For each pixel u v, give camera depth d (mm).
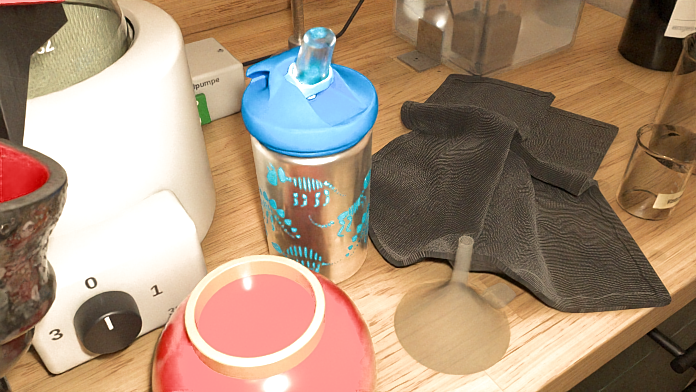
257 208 451
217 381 261
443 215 427
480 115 463
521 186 426
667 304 374
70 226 314
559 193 453
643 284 382
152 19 363
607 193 459
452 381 335
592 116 543
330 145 306
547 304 376
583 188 434
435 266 403
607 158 493
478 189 423
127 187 323
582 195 450
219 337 277
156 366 286
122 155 311
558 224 427
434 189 455
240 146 514
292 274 300
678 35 575
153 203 333
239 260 301
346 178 331
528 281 351
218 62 529
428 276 396
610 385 550
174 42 345
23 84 235
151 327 344
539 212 436
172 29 357
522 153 455
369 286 390
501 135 443
